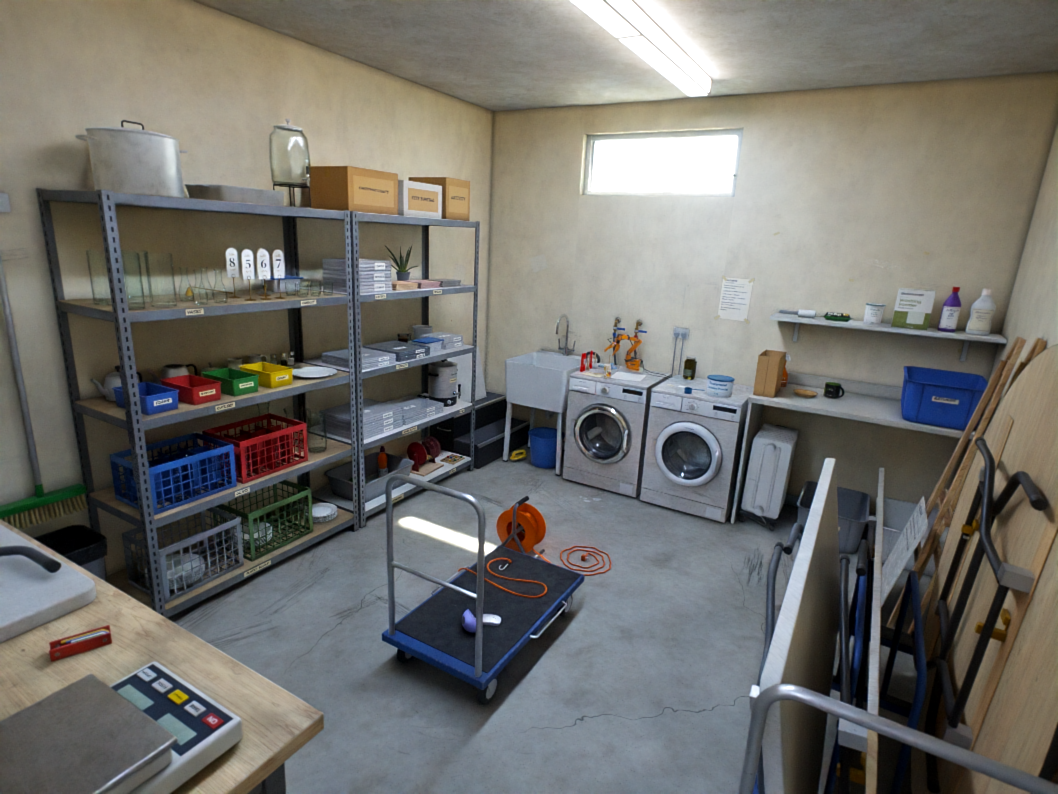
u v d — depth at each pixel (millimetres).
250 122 3177
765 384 3791
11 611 1355
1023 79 3316
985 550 1589
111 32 2579
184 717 1069
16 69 2335
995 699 1443
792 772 1390
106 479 2867
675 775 2118
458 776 2070
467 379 5126
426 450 4314
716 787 2081
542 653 2696
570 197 4783
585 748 2209
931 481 3919
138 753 941
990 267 3546
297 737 1116
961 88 3452
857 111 3718
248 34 3089
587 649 2737
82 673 1240
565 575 2983
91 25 2515
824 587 2125
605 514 4087
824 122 3816
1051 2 2389
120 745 954
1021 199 3418
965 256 3594
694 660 2703
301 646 2664
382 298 3543
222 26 2971
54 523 2712
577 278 4894
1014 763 1249
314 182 3406
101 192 2210
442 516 3938
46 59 2408
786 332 4176
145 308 2474
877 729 1087
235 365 3201
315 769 2071
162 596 2683
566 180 4771
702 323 4456
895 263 3776
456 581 2884
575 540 3714
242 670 1267
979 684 1581
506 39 3127
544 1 2599
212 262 3128
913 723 1600
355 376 3480
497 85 4098
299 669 2527
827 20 2662
